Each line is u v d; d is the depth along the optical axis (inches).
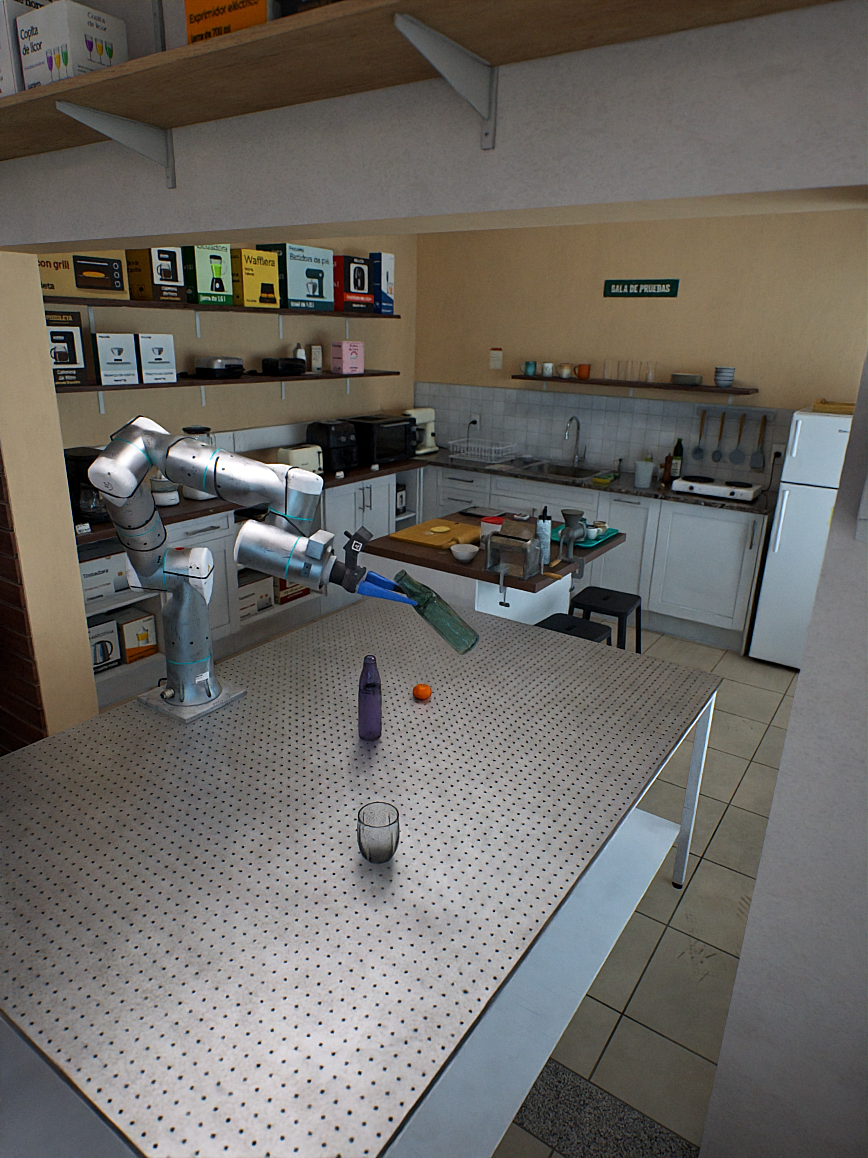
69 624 105.39
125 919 51.02
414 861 57.40
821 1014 49.29
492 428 221.58
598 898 85.27
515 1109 61.86
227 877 55.17
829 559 41.98
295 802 64.08
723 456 185.93
